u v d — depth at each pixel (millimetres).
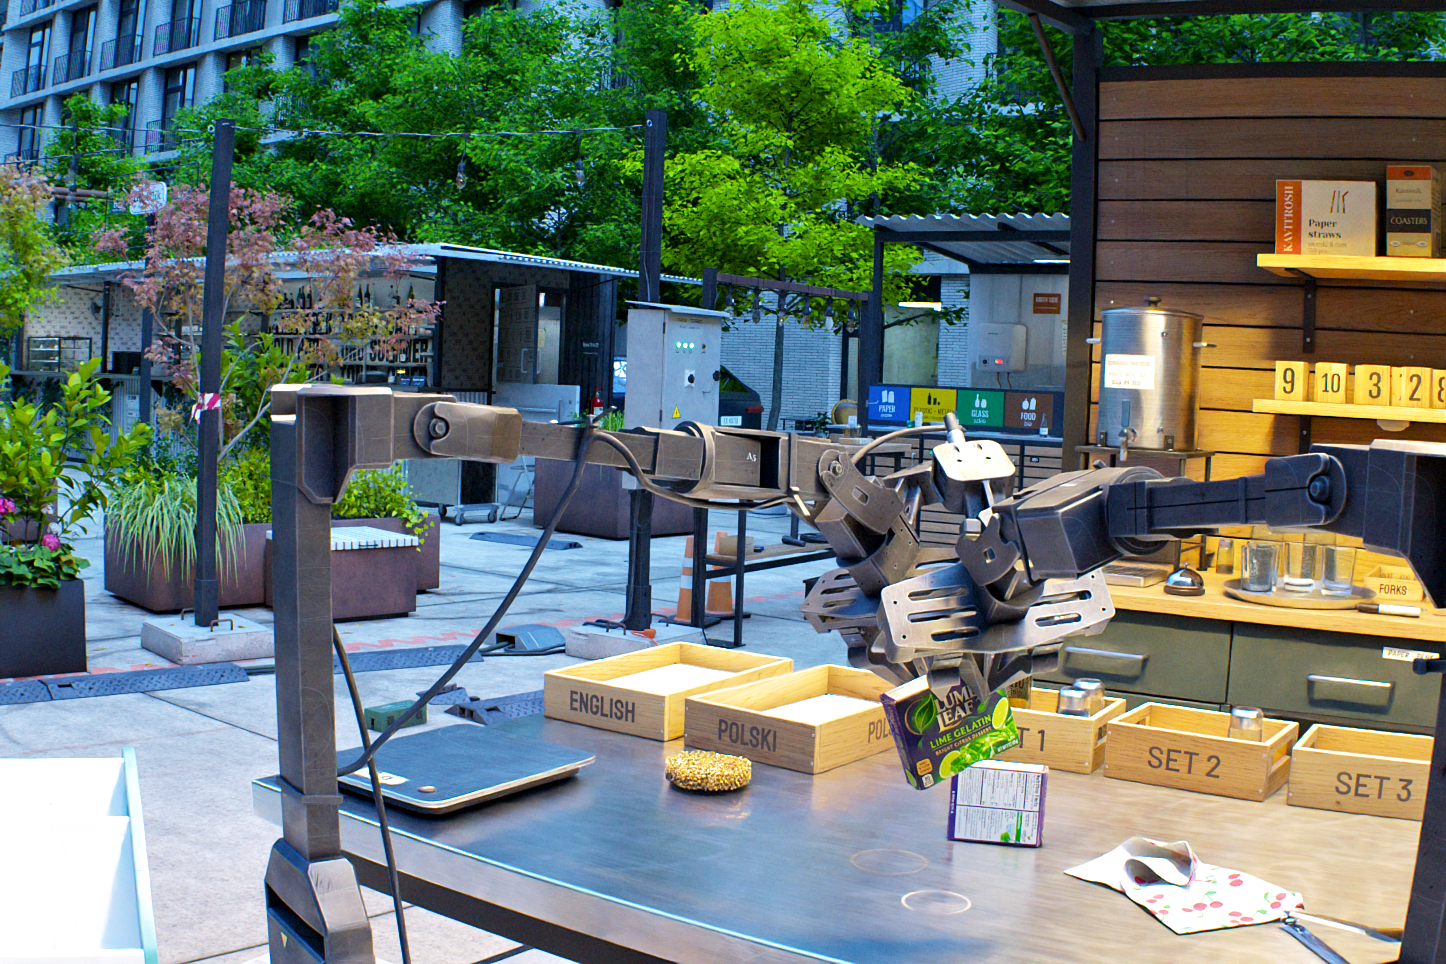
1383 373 2901
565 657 6634
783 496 947
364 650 6530
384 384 13273
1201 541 3190
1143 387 3043
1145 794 1466
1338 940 1036
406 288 16898
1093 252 3453
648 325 6399
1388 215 2923
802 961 1034
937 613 929
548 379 15717
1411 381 2858
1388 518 501
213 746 4702
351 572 7182
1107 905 1136
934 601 917
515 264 13918
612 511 11239
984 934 1074
